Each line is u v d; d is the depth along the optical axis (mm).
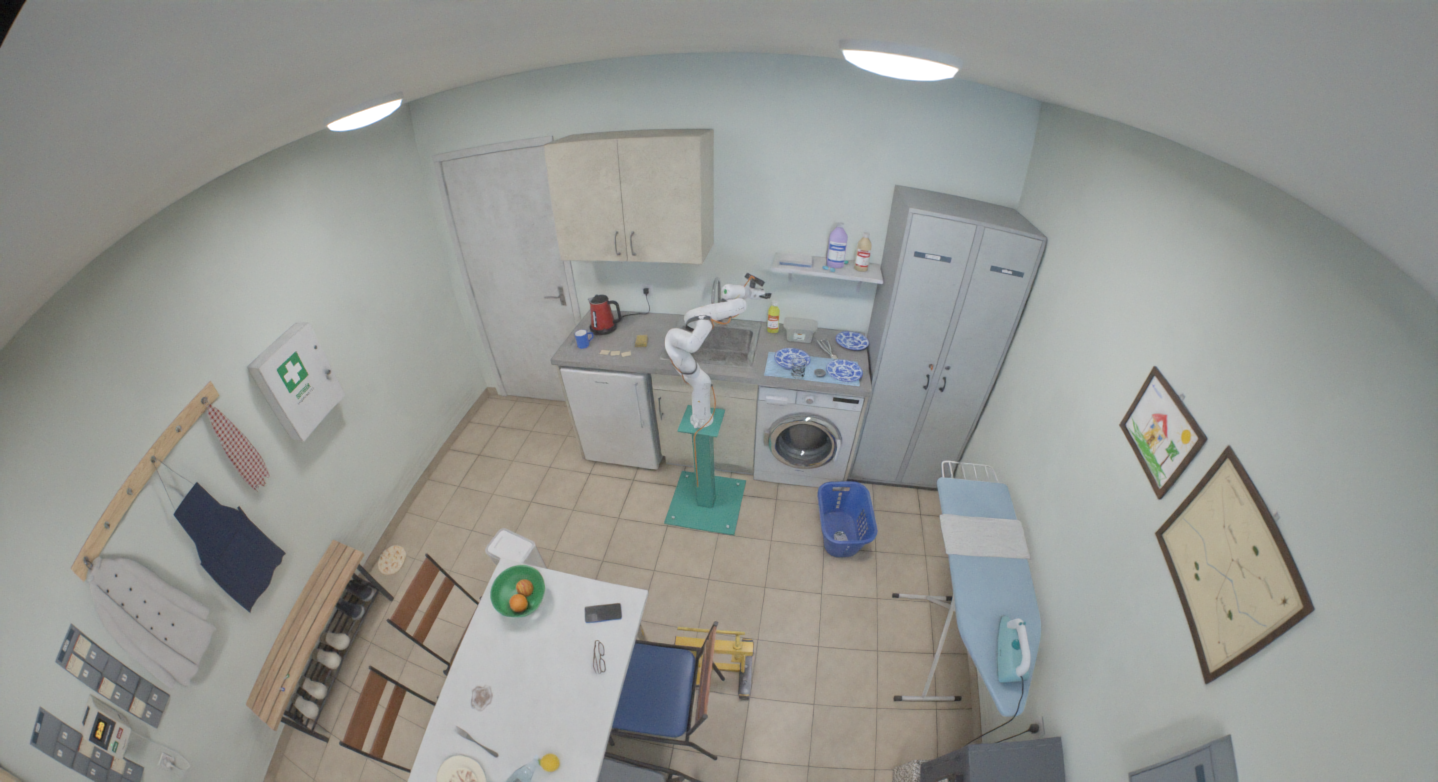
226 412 1321
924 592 2570
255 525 1479
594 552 2717
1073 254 1653
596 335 2828
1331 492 450
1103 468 1402
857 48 840
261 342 1500
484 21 372
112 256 533
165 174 285
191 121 170
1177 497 993
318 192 1641
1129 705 969
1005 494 2005
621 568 2648
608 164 2087
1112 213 1336
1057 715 1324
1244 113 220
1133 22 171
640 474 3197
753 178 2360
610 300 2747
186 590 1014
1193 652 785
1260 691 515
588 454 3174
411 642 2124
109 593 535
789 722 2024
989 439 2504
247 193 1186
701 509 2983
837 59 1848
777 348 2758
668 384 2698
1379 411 327
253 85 202
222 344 1253
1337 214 313
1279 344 625
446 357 3137
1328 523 446
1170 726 768
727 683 2172
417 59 509
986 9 297
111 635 498
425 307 2803
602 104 2125
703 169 2129
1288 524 567
